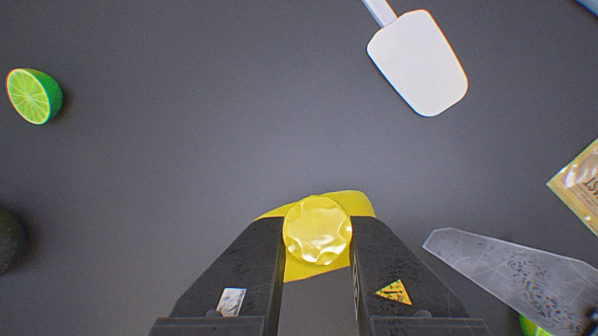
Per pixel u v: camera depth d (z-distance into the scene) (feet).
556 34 1.222
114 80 1.301
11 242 1.142
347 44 1.260
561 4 1.225
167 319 0.391
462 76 1.209
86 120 1.300
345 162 1.241
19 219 1.297
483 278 0.574
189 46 1.292
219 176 1.264
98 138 1.295
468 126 1.224
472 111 1.225
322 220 0.533
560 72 1.215
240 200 1.256
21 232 1.201
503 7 1.236
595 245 1.183
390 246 0.530
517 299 0.557
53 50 1.320
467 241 0.590
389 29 1.226
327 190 1.240
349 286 1.221
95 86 1.304
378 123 1.241
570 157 1.201
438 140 1.227
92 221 1.282
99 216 1.281
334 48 1.262
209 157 1.269
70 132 1.302
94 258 1.275
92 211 1.283
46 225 1.291
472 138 1.221
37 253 1.288
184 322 0.387
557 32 1.222
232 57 1.281
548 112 1.211
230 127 1.270
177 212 1.266
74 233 1.283
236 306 0.432
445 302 0.431
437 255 0.599
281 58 1.271
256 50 1.277
